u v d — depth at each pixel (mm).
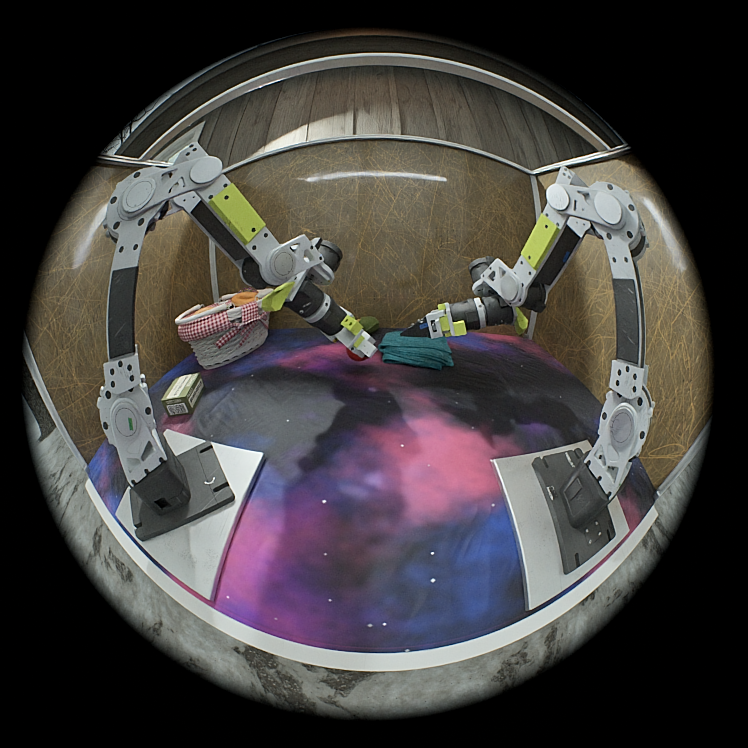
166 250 426
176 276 521
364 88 380
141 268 336
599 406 360
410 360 554
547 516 173
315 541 197
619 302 97
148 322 429
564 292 525
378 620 109
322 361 586
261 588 129
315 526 215
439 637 77
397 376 516
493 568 145
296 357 611
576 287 452
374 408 415
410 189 574
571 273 460
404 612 117
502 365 566
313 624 99
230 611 83
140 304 377
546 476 221
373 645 77
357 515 231
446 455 310
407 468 294
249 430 353
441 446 327
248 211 188
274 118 501
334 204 617
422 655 57
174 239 445
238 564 149
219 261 710
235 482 243
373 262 717
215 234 200
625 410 98
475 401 425
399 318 810
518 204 531
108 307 81
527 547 146
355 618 112
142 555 78
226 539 167
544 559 120
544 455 266
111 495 121
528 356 627
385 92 407
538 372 530
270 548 180
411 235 661
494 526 196
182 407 362
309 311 356
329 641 79
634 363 88
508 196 523
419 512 231
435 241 664
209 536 161
